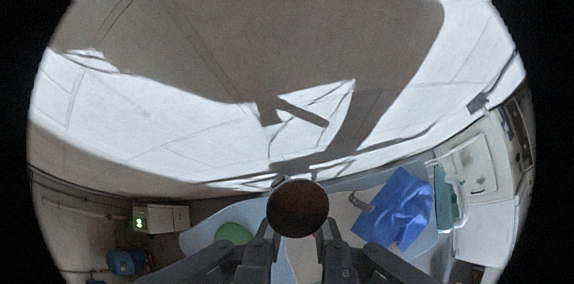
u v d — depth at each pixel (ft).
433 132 1.632
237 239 1.501
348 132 1.071
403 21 0.260
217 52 0.349
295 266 1.299
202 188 2.542
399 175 1.369
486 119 1.170
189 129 0.685
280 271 1.306
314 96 0.621
